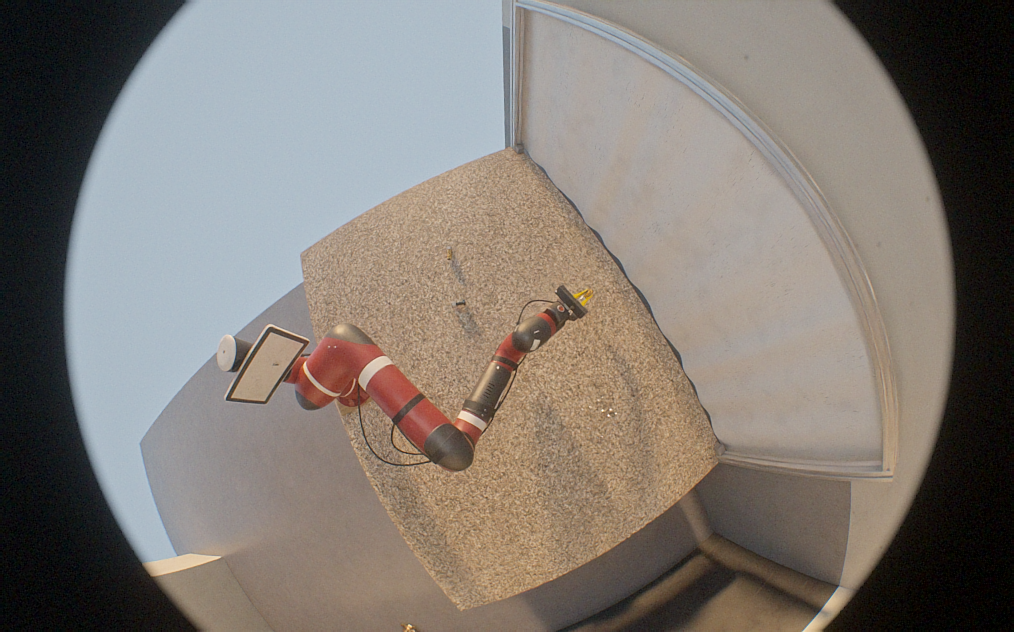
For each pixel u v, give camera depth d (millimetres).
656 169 662
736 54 283
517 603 1149
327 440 1505
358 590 1110
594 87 663
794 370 453
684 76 360
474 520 806
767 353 535
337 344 614
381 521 1344
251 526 1164
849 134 146
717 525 1183
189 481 1154
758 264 482
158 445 1178
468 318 1039
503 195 1218
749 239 484
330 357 604
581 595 1158
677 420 907
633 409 929
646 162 680
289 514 1279
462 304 1044
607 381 964
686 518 1311
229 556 937
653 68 443
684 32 351
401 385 613
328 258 1131
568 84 739
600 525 790
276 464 1408
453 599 675
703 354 835
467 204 1203
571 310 859
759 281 498
